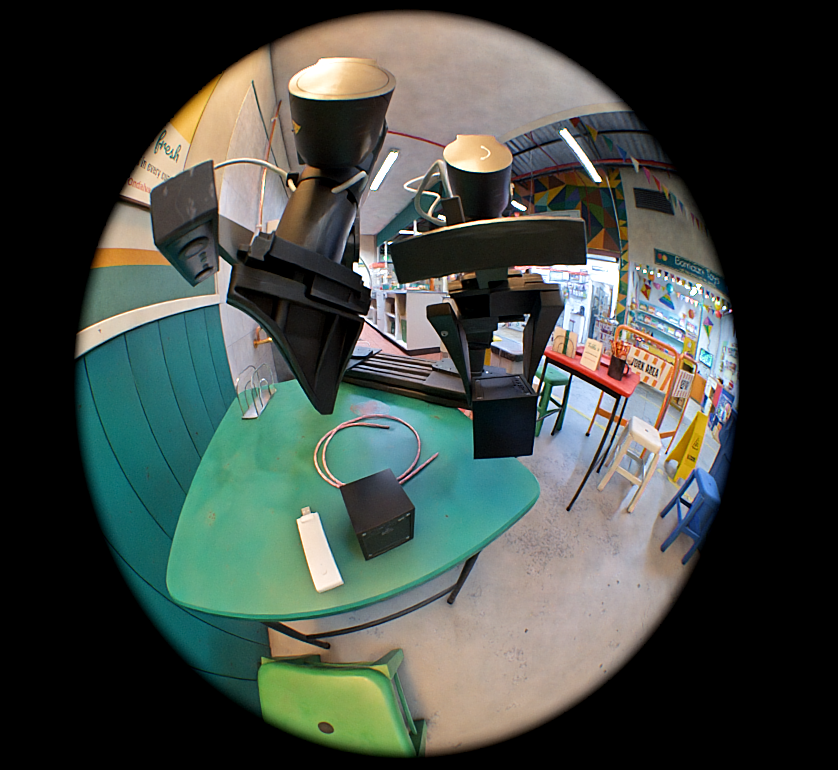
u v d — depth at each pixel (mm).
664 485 572
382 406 466
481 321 195
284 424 390
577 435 1389
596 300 5421
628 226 1635
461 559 180
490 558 703
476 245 96
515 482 266
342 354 160
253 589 114
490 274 130
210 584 90
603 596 313
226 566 121
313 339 138
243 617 81
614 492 791
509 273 128
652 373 773
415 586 161
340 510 233
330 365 156
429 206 2881
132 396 149
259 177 801
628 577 296
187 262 52
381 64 382
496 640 367
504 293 133
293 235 95
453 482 278
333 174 93
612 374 631
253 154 579
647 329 3082
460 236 96
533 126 792
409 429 393
